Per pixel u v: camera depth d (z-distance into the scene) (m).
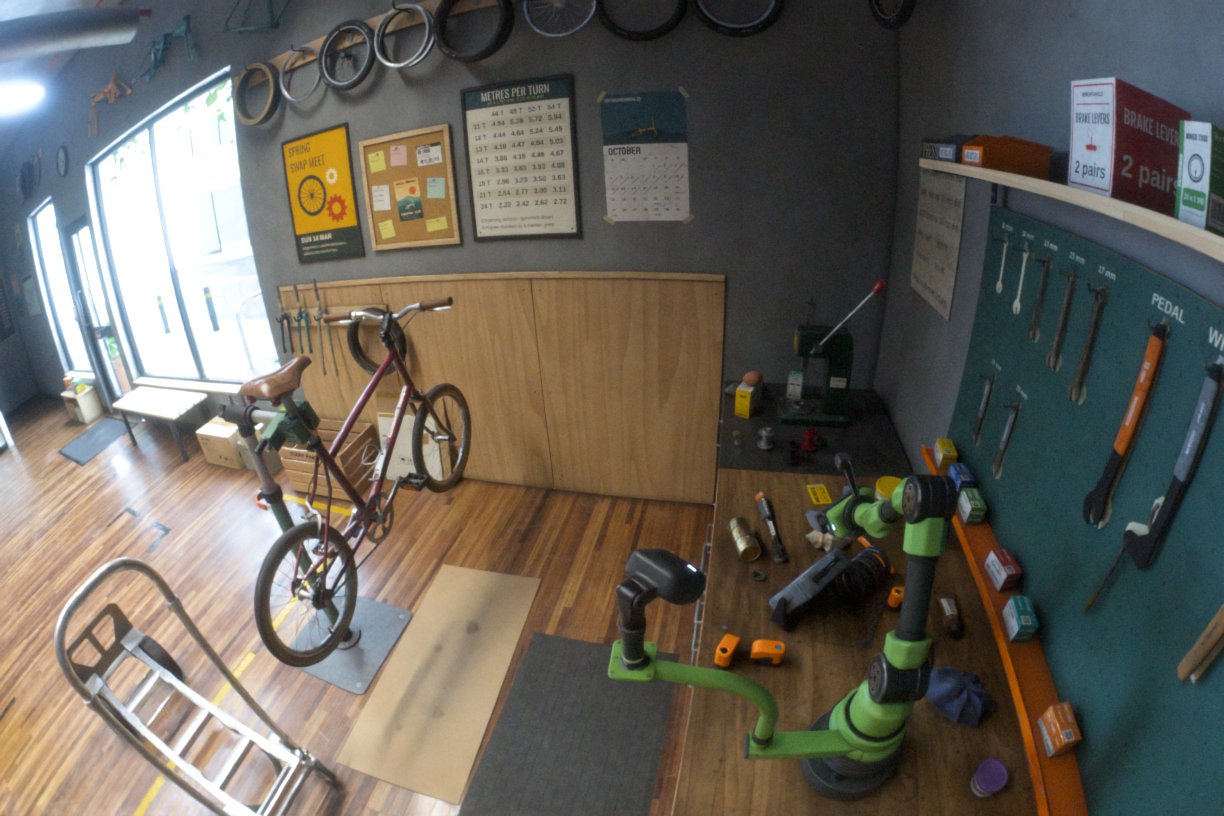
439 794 1.396
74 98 2.391
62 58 2.057
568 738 1.627
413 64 1.974
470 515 2.797
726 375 2.439
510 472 3.001
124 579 2.111
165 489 2.967
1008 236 0.949
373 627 2.069
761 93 1.820
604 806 1.381
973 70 1.008
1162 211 0.370
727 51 1.766
